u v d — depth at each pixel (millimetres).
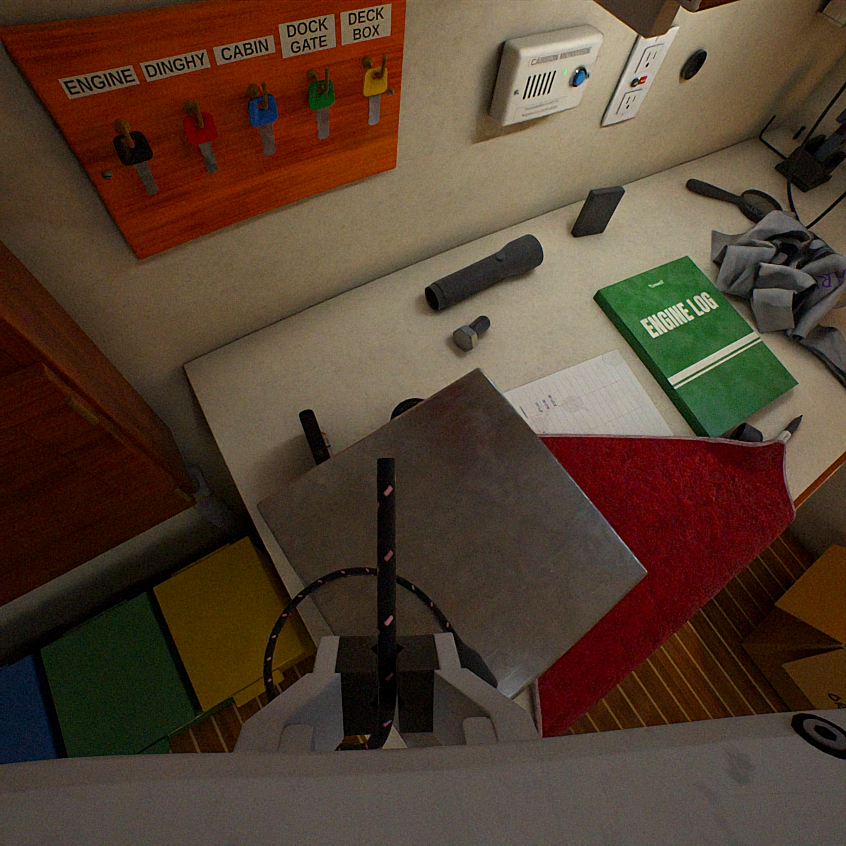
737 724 74
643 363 617
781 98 840
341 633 271
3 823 57
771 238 661
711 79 663
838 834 57
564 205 738
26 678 714
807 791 62
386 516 112
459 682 98
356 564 289
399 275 637
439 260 656
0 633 840
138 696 722
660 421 581
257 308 550
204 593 803
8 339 281
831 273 624
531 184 645
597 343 623
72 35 252
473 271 603
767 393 598
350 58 350
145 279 426
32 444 340
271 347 570
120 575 938
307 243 511
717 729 73
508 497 318
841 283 607
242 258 475
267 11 293
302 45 322
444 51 402
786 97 848
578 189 721
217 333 544
